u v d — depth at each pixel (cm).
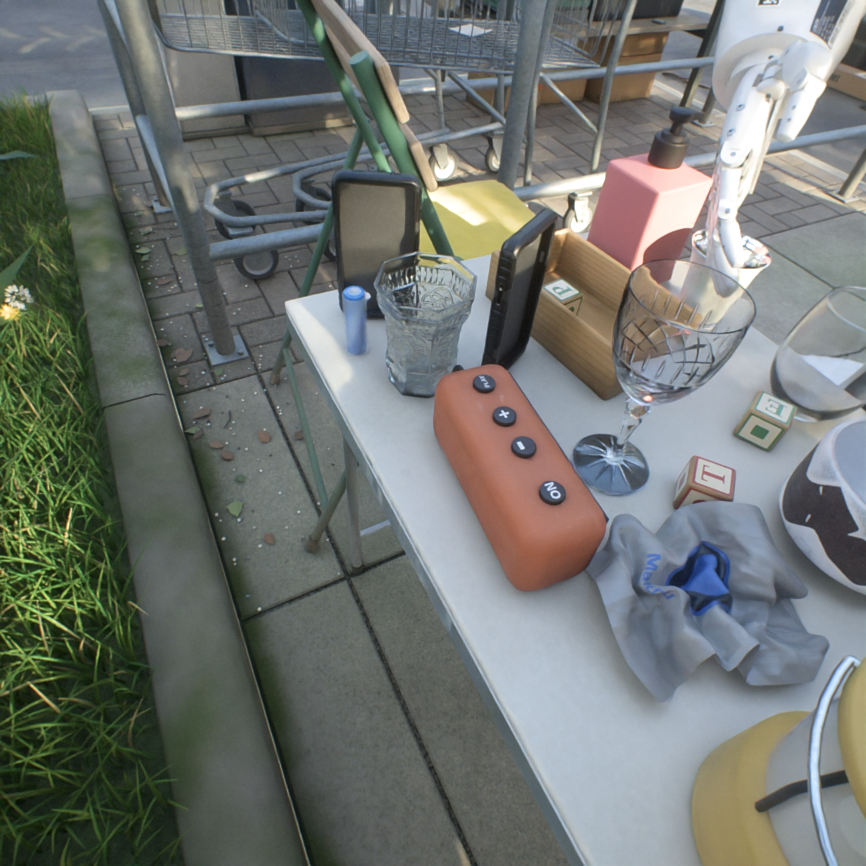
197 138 221.8
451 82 202.4
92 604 84.3
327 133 235.0
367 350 54.6
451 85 202.2
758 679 34.7
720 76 45.2
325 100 185.2
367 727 87.0
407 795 81.5
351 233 51.8
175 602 87.6
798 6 41.3
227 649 83.8
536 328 56.6
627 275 57.5
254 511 111.0
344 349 54.4
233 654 83.6
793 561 42.3
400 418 49.0
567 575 37.8
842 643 38.3
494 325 46.6
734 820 26.5
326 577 102.9
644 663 34.2
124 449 106.4
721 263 39.0
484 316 59.6
